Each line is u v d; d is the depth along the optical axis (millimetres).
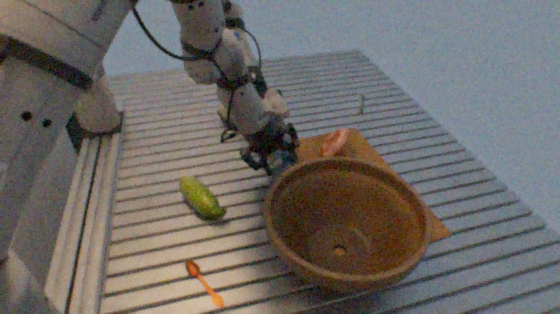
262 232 741
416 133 1024
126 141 990
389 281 525
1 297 358
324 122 1063
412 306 630
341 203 744
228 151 958
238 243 719
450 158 937
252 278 658
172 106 1125
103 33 319
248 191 847
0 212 301
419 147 976
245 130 720
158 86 1226
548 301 625
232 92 645
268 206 620
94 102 882
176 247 724
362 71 1332
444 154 961
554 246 718
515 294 636
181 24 522
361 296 641
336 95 1189
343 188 742
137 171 884
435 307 616
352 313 608
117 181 847
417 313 608
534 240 730
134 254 703
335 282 519
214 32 537
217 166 902
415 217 643
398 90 1221
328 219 740
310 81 1266
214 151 950
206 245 714
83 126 945
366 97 1181
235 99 661
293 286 646
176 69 1329
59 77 297
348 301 637
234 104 669
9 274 375
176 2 477
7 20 278
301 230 706
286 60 1408
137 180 859
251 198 817
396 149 965
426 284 651
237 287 656
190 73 610
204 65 579
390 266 614
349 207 741
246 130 719
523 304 621
